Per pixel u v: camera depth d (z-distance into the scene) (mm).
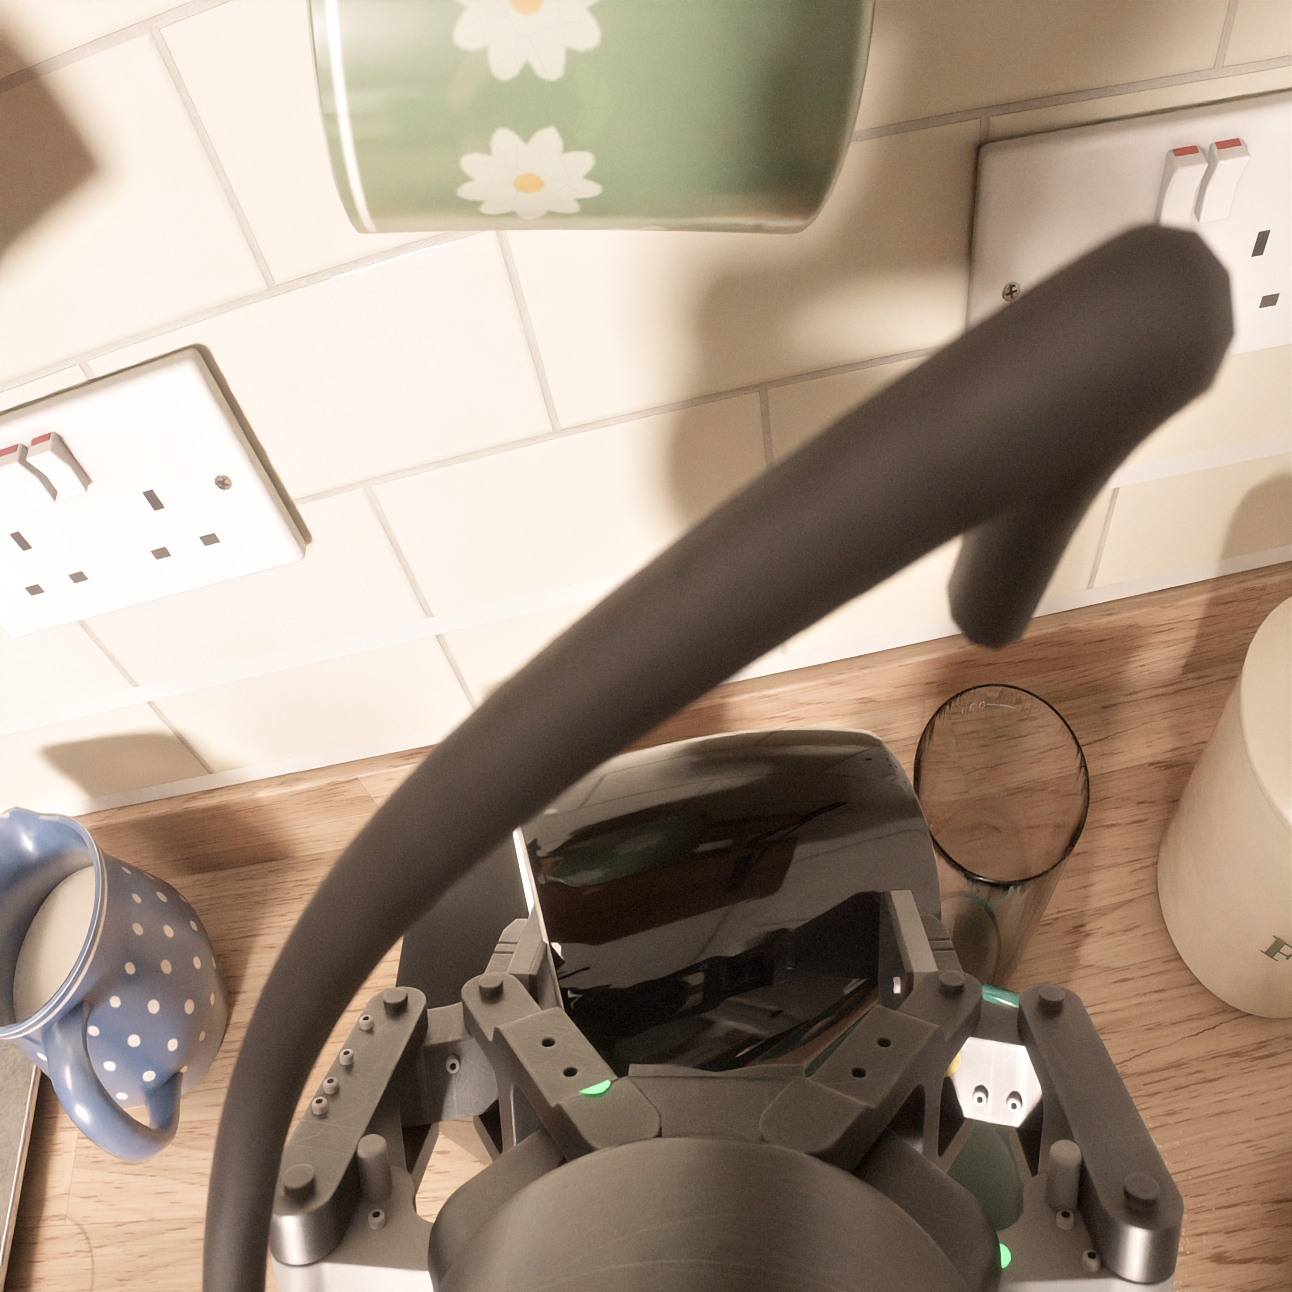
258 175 260
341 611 398
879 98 261
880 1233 95
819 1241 90
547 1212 98
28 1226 451
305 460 338
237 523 342
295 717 449
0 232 259
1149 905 428
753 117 155
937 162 277
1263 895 337
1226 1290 351
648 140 157
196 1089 472
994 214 280
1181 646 455
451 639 418
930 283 308
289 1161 140
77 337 289
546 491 361
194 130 247
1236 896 353
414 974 368
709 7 143
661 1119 150
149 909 429
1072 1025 162
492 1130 180
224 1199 60
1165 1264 118
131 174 254
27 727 429
